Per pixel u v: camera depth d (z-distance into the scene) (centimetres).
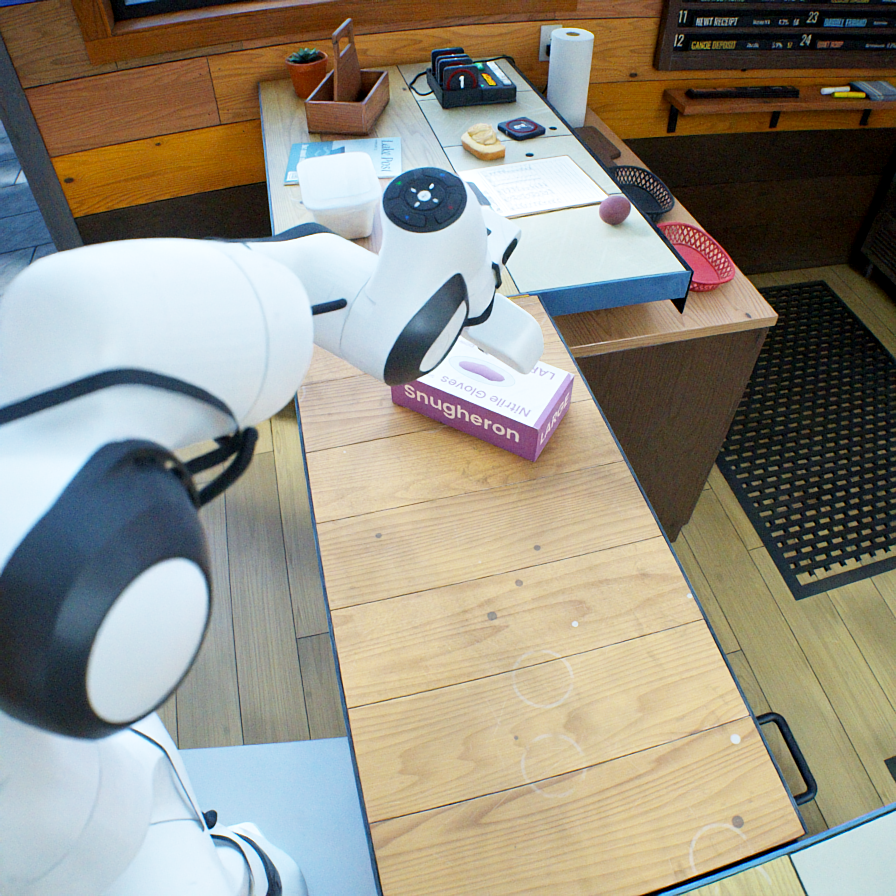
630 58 218.4
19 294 27.1
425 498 96.4
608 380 150.7
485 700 78.0
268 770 83.7
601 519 94.1
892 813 68.1
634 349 145.3
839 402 254.7
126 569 23.3
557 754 73.9
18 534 22.8
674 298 135.2
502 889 65.0
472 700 78.0
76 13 167.2
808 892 63.6
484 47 205.4
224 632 196.4
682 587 87.2
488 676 80.1
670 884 64.8
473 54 206.4
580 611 85.3
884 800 163.0
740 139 252.2
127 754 39.8
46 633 21.4
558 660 81.1
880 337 282.2
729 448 239.8
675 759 73.2
